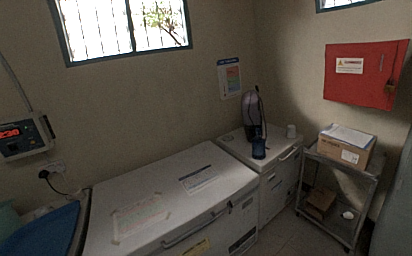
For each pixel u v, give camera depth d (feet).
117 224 2.352
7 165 2.647
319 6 3.807
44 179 2.977
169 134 4.650
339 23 3.484
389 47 2.407
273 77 5.718
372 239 3.332
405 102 2.791
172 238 2.290
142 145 4.241
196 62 4.742
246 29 5.599
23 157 2.525
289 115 5.522
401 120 2.895
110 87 3.567
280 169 4.190
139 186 3.280
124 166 4.031
